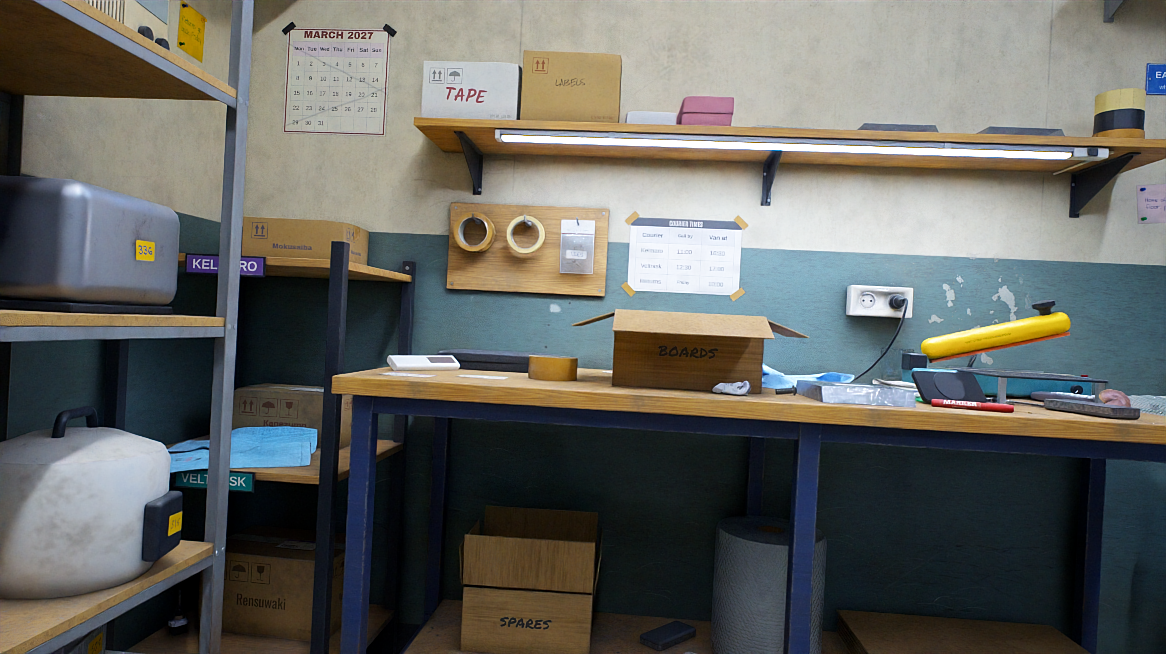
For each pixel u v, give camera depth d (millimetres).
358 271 1658
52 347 1489
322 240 1873
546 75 1801
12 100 1353
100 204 1043
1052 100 1939
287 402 1895
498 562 1702
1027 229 1943
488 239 1990
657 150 1920
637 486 2024
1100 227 1928
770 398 1392
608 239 2033
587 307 2037
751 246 2001
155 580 1149
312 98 2101
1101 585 1925
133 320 1069
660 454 2019
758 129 1725
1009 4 1949
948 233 1959
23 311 955
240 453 1753
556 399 1359
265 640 1811
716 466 2006
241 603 1839
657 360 1499
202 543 1309
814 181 1988
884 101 1974
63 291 1005
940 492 1959
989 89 1952
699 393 1421
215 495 1318
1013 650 1728
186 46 1863
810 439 1351
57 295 1007
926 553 1961
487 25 2062
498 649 1713
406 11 2081
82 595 1052
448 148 2021
